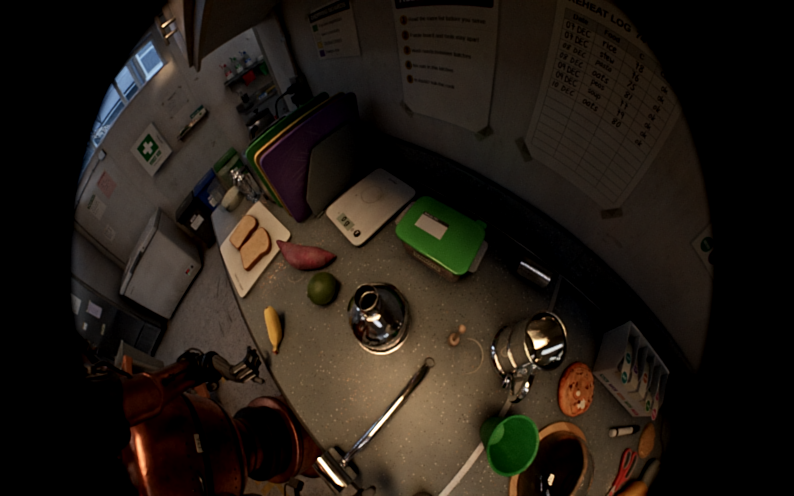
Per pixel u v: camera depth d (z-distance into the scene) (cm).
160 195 136.1
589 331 31.1
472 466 25.7
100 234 66.9
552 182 29.5
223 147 185.7
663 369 14.3
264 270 50.2
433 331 38.2
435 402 32.3
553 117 21.6
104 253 76.9
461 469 25.8
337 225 51.1
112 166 61.6
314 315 43.0
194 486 16.6
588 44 9.8
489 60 22.5
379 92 43.7
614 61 8.3
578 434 22.2
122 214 93.0
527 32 15.0
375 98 46.1
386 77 38.7
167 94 89.2
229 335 142.4
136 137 78.5
